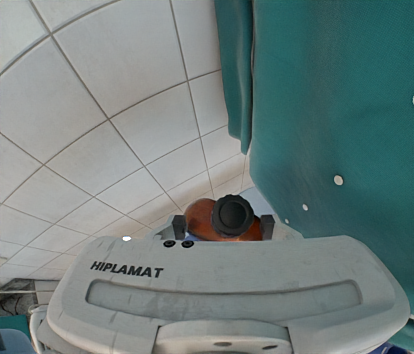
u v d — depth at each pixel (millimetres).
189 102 296
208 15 172
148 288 74
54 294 61
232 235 118
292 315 61
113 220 477
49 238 358
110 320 55
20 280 387
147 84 225
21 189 212
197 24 179
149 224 632
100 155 281
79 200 332
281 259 88
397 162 84
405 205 86
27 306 385
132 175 375
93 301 65
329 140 129
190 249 99
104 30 131
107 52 155
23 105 133
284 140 210
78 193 316
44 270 459
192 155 435
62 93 159
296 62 123
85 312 56
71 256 498
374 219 118
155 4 133
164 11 145
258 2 98
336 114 109
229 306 68
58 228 354
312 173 178
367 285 63
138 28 150
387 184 97
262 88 173
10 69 92
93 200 361
